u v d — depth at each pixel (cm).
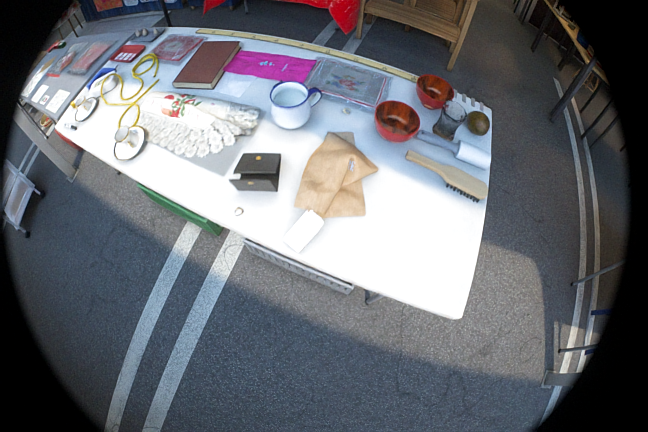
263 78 84.8
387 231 64.5
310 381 113.0
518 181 157.4
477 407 101.4
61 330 110.0
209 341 119.3
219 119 72.8
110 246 136.8
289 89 71.7
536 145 171.7
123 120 79.5
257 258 137.3
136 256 135.3
